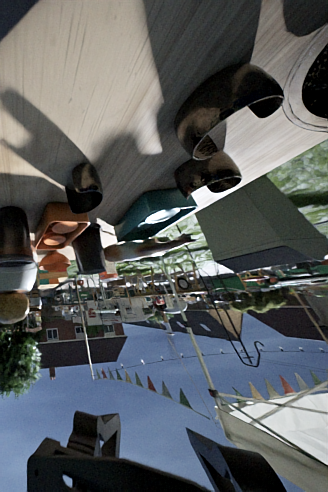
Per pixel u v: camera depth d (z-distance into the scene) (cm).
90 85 14.5
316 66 13.0
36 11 10.7
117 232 40.1
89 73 13.8
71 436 11.9
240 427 157.5
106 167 23.6
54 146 19.9
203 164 21.7
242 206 109.6
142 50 12.7
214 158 21.3
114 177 25.6
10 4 9.8
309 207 168.0
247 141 21.1
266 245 98.9
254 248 104.1
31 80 13.9
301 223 98.9
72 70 13.5
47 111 16.2
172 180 27.2
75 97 15.3
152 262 370.1
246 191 108.3
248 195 106.9
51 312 1480.1
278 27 12.1
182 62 13.5
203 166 21.7
